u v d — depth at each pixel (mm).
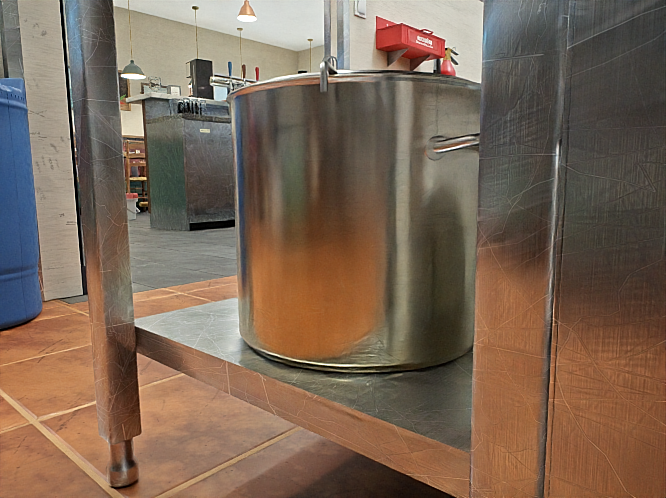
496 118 245
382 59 2547
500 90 242
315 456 694
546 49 226
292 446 720
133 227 4362
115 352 600
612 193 168
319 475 649
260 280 482
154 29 7655
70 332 1286
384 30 2454
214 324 622
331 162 428
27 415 828
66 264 1670
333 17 2351
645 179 161
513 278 248
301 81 423
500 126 244
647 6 156
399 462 363
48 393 911
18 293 1332
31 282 1383
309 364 466
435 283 454
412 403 395
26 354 1122
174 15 7636
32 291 1385
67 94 1655
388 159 425
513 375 253
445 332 467
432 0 2831
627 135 163
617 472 176
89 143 559
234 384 492
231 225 4375
